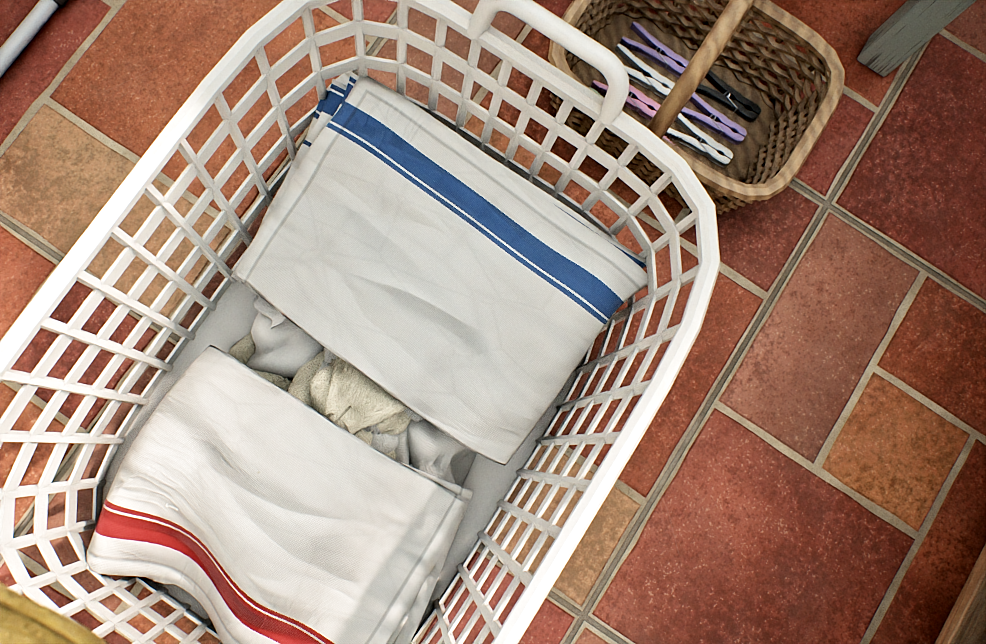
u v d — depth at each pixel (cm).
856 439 85.6
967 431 86.5
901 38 86.1
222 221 75.3
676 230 66.9
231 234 85.6
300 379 76.7
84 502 80.5
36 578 66.3
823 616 82.5
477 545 79.6
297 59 69.1
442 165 74.9
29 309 58.6
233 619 73.9
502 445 75.2
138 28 88.6
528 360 73.5
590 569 82.0
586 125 84.3
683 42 91.1
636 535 82.9
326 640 74.0
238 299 83.9
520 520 71.4
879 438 85.8
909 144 91.3
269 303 76.8
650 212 88.4
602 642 81.0
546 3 91.6
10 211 84.7
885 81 92.3
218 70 62.2
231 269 84.9
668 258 87.6
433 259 76.0
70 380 67.3
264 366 78.0
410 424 76.0
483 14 61.9
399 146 74.9
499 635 57.0
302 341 77.6
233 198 74.6
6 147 85.8
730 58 89.3
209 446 73.8
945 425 86.4
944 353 87.6
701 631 81.7
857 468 85.1
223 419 73.9
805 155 78.7
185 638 72.9
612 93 61.1
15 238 84.3
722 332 86.7
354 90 74.7
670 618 81.7
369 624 74.1
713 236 62.2
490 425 74.5
